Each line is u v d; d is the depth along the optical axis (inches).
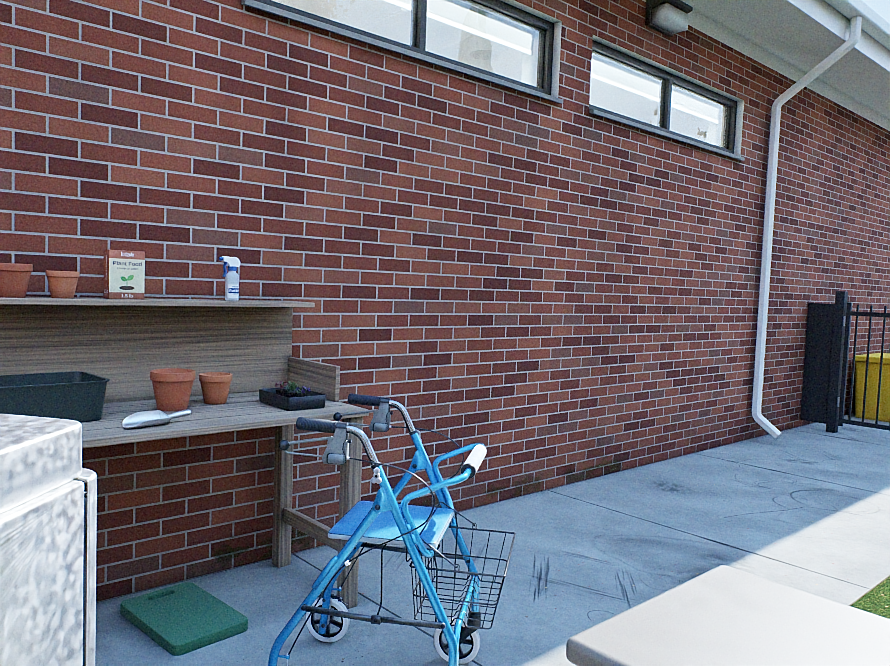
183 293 110.40
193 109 109.40
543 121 162.96
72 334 98.31
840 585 121.88
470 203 149.57
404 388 141.23
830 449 232.89
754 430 246.98
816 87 260.90
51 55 96.11
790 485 186.00
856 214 296.34
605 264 182.64
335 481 131.83
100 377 91.48
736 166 224.99
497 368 158.64
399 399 140.58
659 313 201.26
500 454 161.31
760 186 236.90
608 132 179.51
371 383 135.73
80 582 47.11
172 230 108.58
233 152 114.16
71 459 46.48
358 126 129.63
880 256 319.41
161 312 106.21
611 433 189.78
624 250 187.77
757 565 129.53
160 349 106.50
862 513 163.83
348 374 132.06
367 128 130.97
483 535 139.68
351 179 129.44
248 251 117.09
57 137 97.29
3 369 93.10
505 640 98.40
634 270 191.50
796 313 263.37
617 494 171.58
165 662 89.49
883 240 320.54
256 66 115.72
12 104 93.52
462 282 149.66
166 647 92.13
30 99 94.84
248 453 119.68
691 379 215.77
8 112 93.28
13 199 94.36
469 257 150.49
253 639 96.03
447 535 138.90
